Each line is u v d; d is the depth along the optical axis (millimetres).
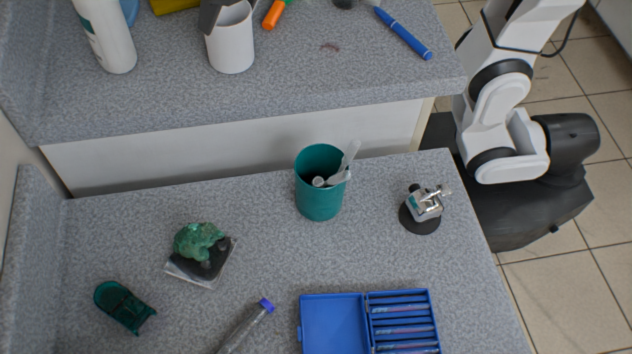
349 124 829
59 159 764
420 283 715
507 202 1507
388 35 822
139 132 742
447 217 776
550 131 1426
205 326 671
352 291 705
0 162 638
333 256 733
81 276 703
